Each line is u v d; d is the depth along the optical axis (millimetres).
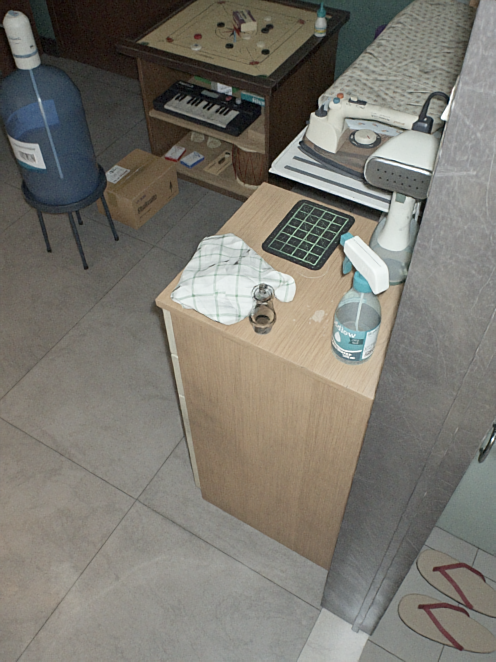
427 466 853
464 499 1475
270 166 2397
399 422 835
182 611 1587
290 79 2248
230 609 1588
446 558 1647
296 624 1563
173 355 1260
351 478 1214
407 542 1073
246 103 2463
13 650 1534
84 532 1723
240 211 1278
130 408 1982
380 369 1016
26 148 1981
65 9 3208
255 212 1275
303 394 1091
